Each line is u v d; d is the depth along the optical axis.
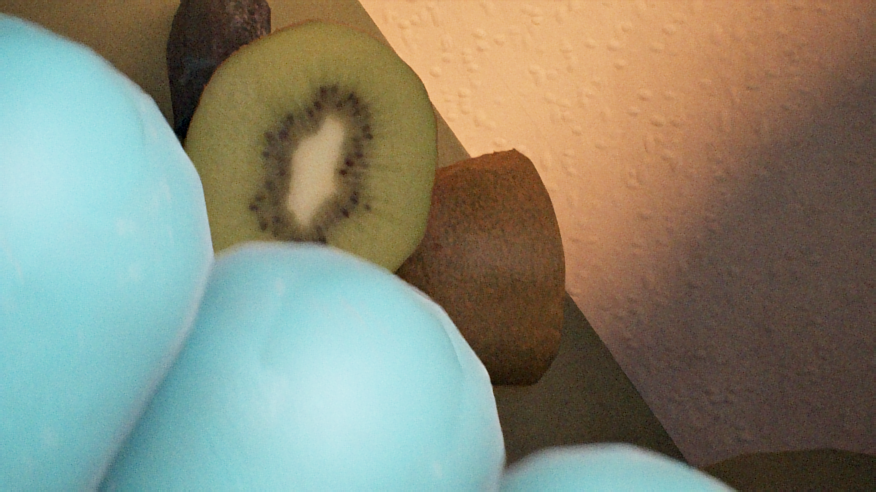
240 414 0.060
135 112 0.056
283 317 0.062
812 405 0.424
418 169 0.265
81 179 0.051
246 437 0.059
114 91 0.055
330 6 0.388
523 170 0.279
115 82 0.056
